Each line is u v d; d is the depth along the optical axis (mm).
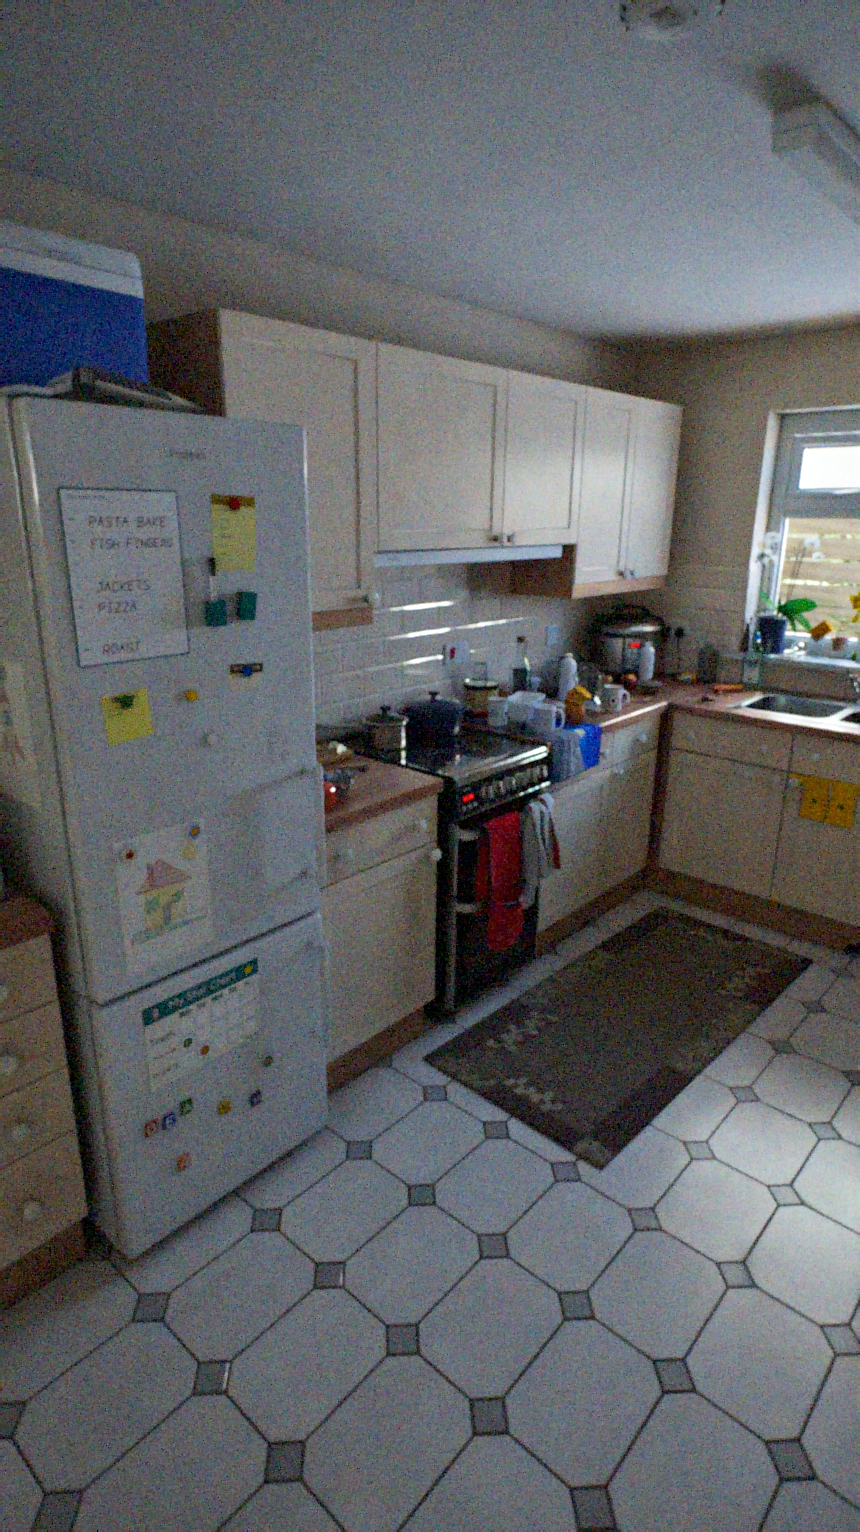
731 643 3896
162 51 1369
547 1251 1983
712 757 3476
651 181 1877
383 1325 1800
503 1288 1888
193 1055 1902
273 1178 2188
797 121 1532
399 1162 2246
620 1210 2101
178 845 1753
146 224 2094
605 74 1423
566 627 3907
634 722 3343
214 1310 1830
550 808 2811
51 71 1438
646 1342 1771
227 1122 2027
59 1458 1548
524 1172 2217
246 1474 1524
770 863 3410
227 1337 1772
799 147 1538
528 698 3308
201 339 2009
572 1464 1546
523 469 2925
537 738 2944
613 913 3646
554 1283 1902
